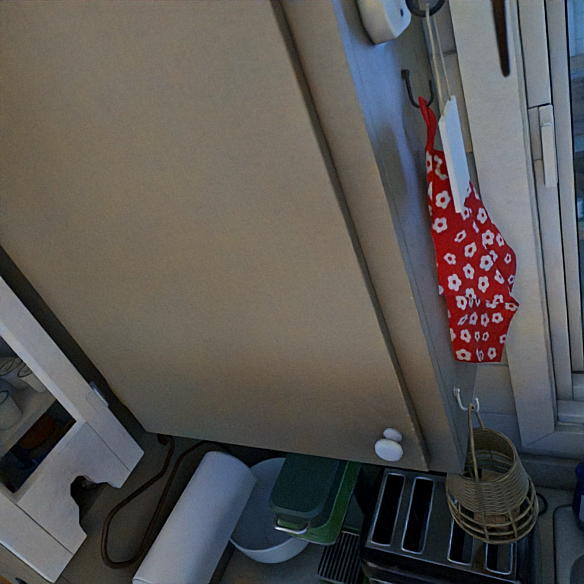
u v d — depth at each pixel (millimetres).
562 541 904
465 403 662
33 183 567
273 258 488
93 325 725
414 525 895
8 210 623
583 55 618
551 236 721
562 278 756
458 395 601
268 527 1151
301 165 407
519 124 591
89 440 805
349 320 500
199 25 366
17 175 570
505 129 601
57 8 406
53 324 785
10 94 491
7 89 488
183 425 818
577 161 2993
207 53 377
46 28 423
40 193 574
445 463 621
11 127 522
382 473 958
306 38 359
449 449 599
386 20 381
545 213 703
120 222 549
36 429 885
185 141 440
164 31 380
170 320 633
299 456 918
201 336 628
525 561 741
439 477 904
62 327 798
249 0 340
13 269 733
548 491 991
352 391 574
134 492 880
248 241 487
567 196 715
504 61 281
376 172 404
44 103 480
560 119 656
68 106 470
